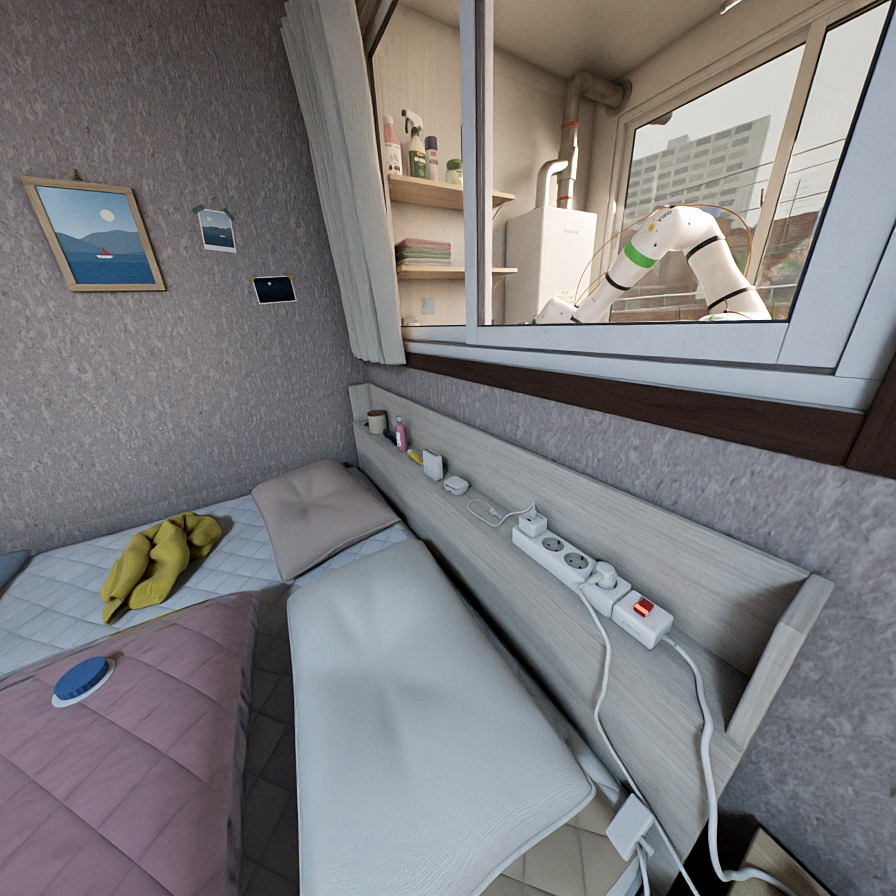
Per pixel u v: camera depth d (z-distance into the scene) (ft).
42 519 3.617
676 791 1.368
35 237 3.030
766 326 1.140
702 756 1.145
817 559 1.117
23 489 3.470
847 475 1.013
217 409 4.196
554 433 2.027
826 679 1.169
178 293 3.672
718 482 1.319
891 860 1.130
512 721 1.455
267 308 4.166
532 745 1.394
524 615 2.077
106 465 3.774
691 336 1.340
